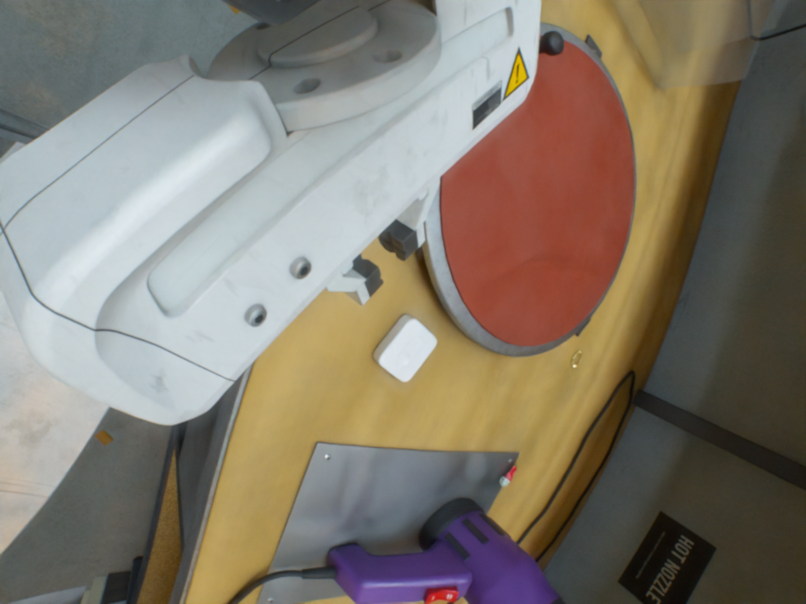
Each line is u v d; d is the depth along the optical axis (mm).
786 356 463
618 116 331
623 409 593
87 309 51
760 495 441
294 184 89
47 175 57
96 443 914
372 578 281
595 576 581
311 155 88
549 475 502
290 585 296
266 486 260
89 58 696
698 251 619
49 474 246
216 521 244
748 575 426
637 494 582
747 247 545
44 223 50
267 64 79
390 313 279
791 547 405
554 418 456
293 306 113
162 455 1037
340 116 73
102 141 59
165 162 53
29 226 51
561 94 279
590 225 343
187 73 67
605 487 635
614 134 333
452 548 335
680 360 599
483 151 252
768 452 418
